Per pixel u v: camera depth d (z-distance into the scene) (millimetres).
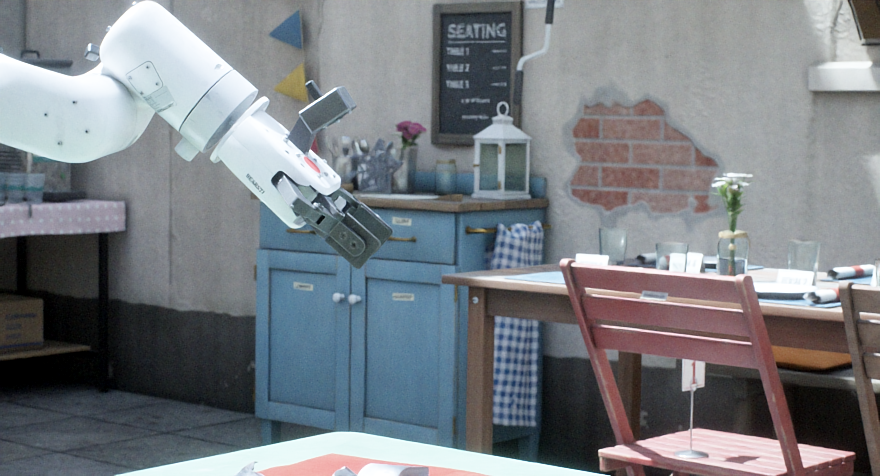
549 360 5496
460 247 5140
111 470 5307
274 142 1486
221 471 1854
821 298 3484
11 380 7029
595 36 5327
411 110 5810
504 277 3960
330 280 5465
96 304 6902
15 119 1463
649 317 3274
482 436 4049
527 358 5303
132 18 1493
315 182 1483
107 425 6066
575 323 3875
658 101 5194
